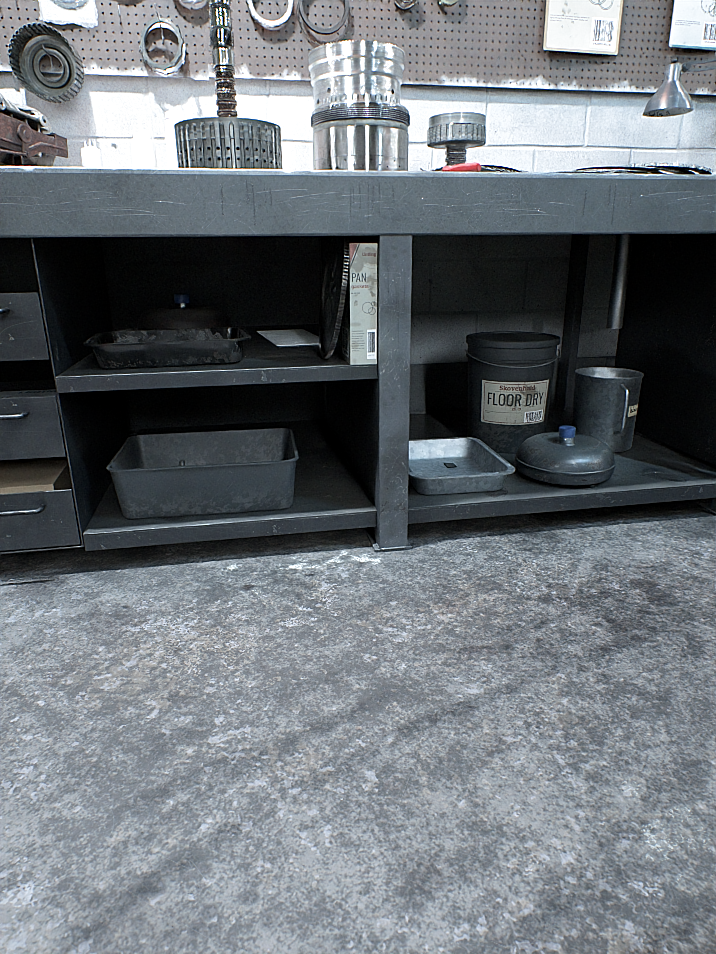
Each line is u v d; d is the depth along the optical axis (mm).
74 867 803
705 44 2381
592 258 2624
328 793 909
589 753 976
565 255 2596
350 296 1450
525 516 1870
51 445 1447
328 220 1367
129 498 1578
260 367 1485
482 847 823
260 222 1343
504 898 757
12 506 1475
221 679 1159
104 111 2148
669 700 1090
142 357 1475
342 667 1189
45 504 1487
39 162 1977
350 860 807
